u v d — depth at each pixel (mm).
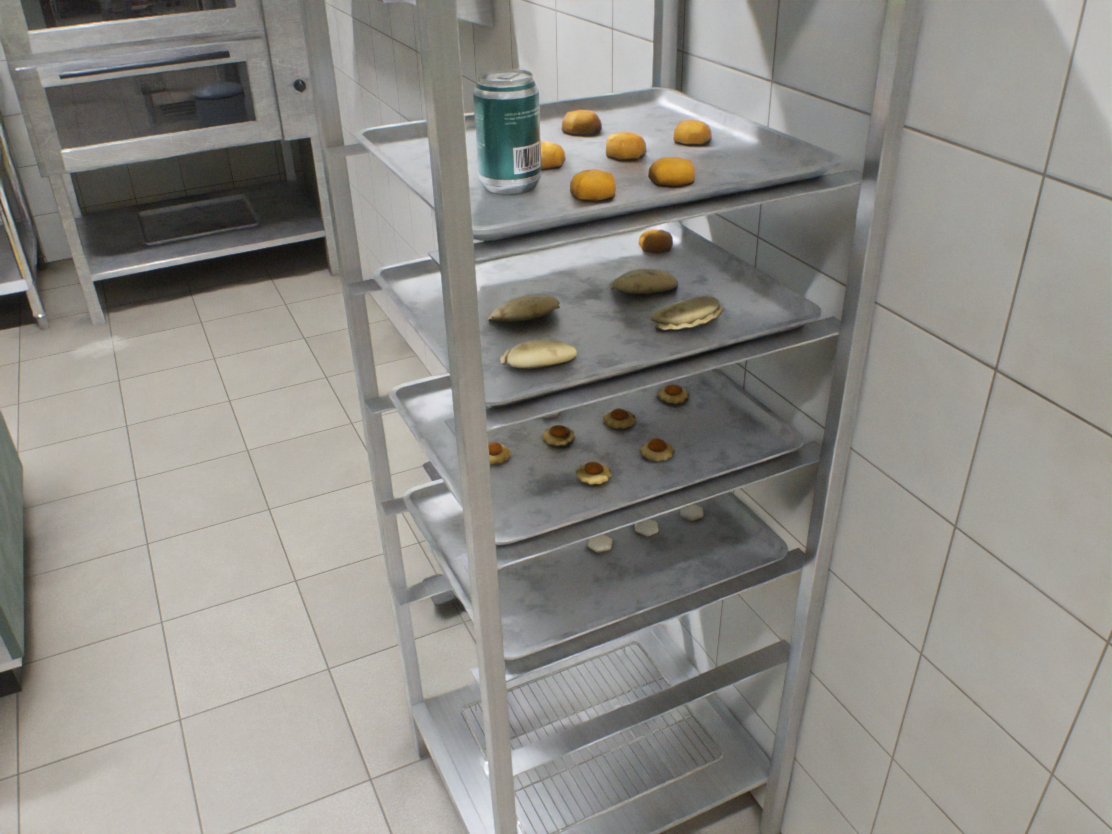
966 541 1031
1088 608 901
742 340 1065
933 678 1139
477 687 1707
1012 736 1038
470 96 2053
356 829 1626
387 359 3056
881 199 988
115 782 1711
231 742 1786
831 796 1423
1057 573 926
